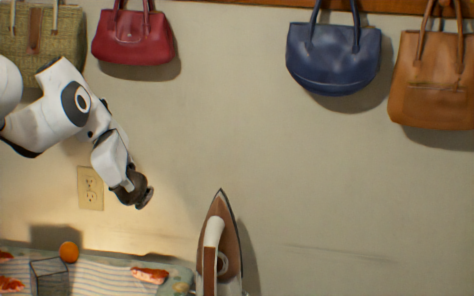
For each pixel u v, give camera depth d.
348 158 2.504
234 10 2.439
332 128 2.487
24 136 2.165
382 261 2.577
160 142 2.594
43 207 2.727
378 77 2.421
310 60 2.339
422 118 2.313
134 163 2.407
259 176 2.569
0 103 1.946
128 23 2.419
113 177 2.252
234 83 2.500
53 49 2.451
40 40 2.467
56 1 2.440
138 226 2.687
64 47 2.453
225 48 2.475
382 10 2.348
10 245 2.788
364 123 2.466
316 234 2.590
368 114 2.456
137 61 2.424
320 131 2.496
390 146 2.472
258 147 2.543
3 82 1.927
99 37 2.439
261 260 2.646
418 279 2.573
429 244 2.536
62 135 2.170
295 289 2.654
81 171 2.661
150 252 2.706
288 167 2.545
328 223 2.573
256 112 2.513
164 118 2.569
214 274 2.362
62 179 2.687
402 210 2.520
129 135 2.605
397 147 2.469
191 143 2.577
